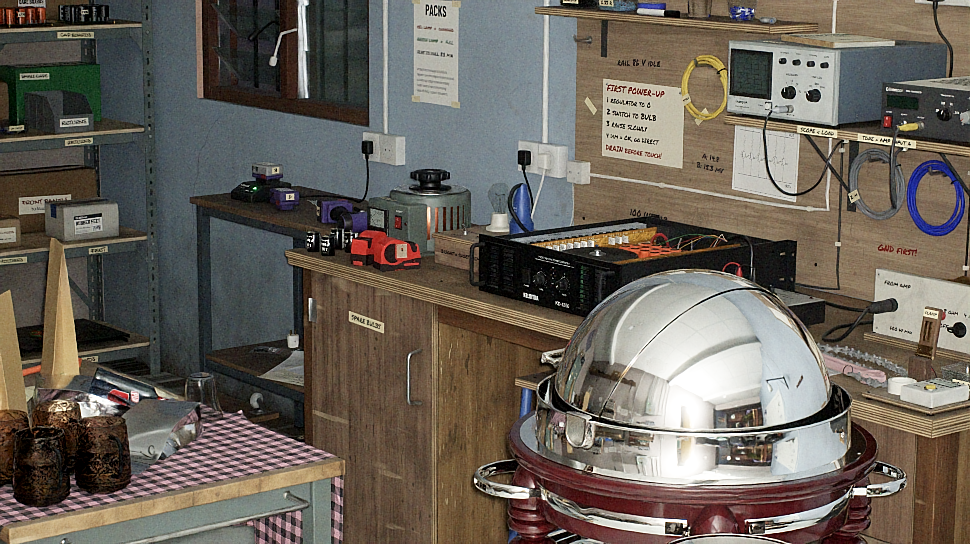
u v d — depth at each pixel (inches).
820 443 129.19
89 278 312.99
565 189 227.41
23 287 306.88
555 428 131.84
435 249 211.01
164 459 139.25
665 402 127.57
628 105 216.56
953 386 154.29
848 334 173.77
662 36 211.52
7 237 286.11
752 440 126.42
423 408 204.00
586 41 220.02
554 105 227.27
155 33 294.22
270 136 273.49
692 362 127.87
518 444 134.21
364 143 252.33
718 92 206.10
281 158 271.99
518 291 192.03
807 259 199.20
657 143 213.73
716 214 208.27
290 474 137.24
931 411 152.10
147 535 132.20
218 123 283.49
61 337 158.62
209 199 256.51
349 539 217.14
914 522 156.07
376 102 253.66
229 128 281.38
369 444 212.19
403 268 207.07
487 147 237.43
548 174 227.10
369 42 253.39
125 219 307.46
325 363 216.96
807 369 130.76
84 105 291.41
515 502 135.81
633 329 130.18
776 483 126.02
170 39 291.10
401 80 249.07
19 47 300.57
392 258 206.37
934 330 157.82
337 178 262.22
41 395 148.88
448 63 241.32
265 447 142.62
